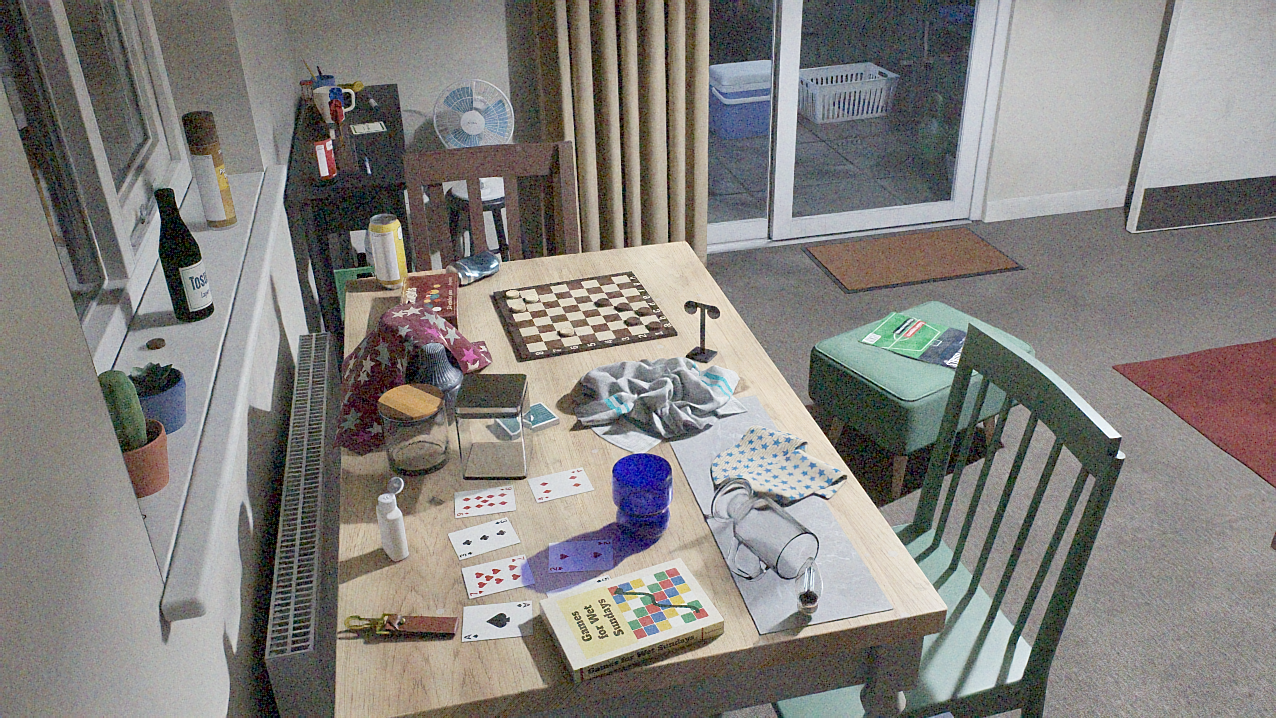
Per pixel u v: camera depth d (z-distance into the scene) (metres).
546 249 2.638
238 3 2.275
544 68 3.652
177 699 1.118
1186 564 2.515
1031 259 4.087
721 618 1.286
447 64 3.623
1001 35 4.077
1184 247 4.154
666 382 1.720
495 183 3.614
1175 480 2.810
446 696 1.216
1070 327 3.587
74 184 1.602
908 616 1.313
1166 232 4.290
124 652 0.970
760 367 1.870
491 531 1.479
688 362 1.832
